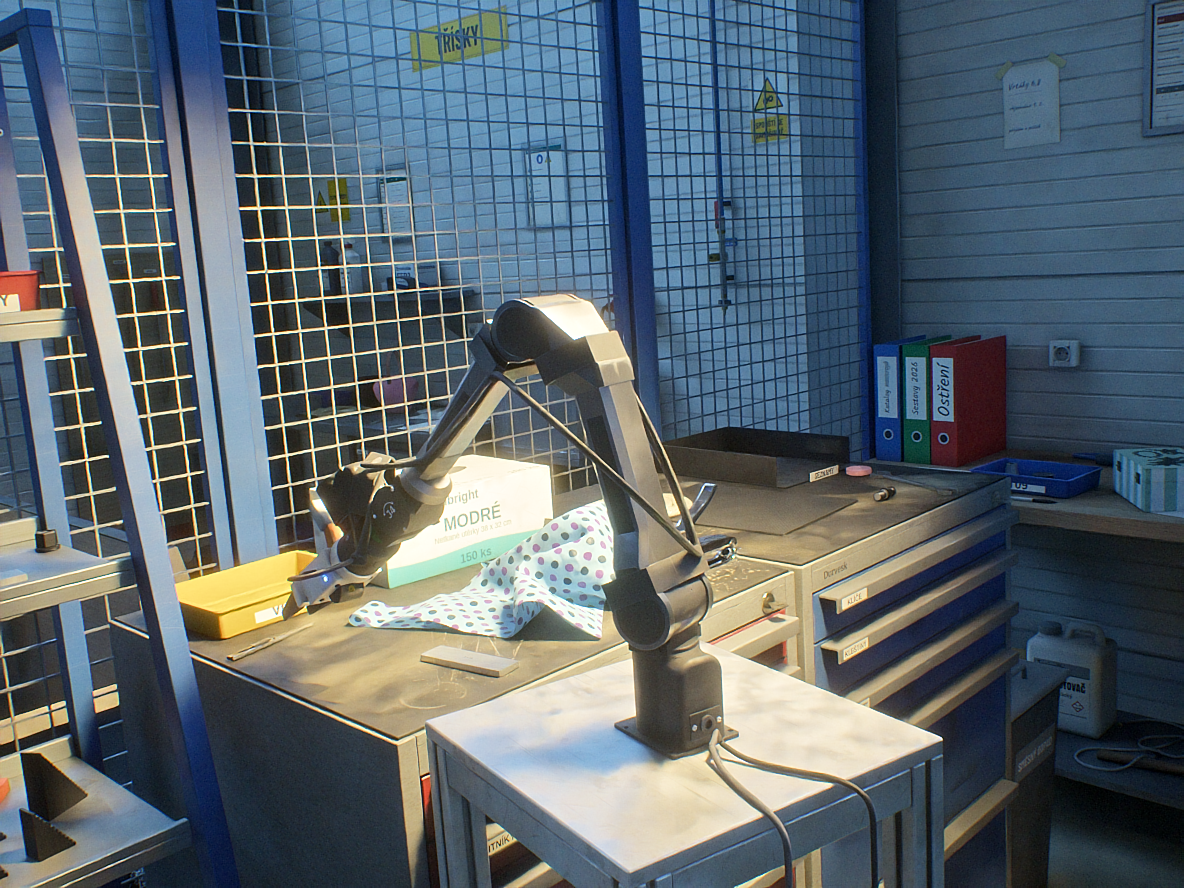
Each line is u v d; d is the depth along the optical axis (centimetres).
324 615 158.5
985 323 315.4
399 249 494.7
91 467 522.0
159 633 133.7
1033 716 238.4
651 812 91.4
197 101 168.5
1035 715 239.2
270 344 573.0
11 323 129.2
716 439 256.3
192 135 168.3
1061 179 294.6
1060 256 297.9
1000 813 225.8
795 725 105.9
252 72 548.5
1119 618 303.0
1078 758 275.9
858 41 300.2
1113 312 290.9
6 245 147.7
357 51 492.1
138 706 161.4
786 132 349.1
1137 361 288.8
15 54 487.7
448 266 473.4
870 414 317.5
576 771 99.5
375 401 490.1
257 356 568.2
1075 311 297.5
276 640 147.8
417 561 172.1
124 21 520.1
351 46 494.3
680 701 100.5
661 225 390.0
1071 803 294.1
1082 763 272.2
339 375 543.9
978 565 207.6
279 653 144.0
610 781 97.2
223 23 542.6
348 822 125.1
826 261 298.0
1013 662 216.7
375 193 500.0
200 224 170.2
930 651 194.1
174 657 134.2
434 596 164.0
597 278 415.2
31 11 131.1
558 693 117.3
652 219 392.4
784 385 365.6
